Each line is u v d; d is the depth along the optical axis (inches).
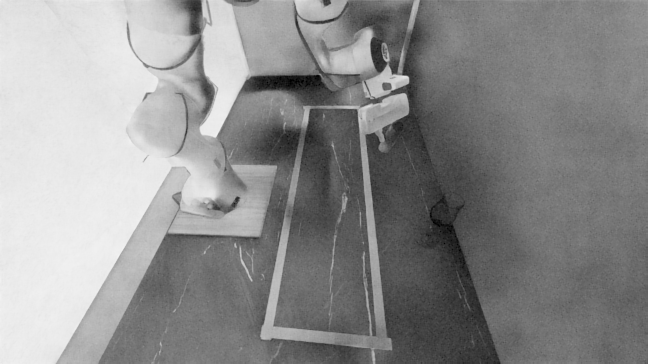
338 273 24.15
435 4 33.17
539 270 15.56
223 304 22.91
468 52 24.57
